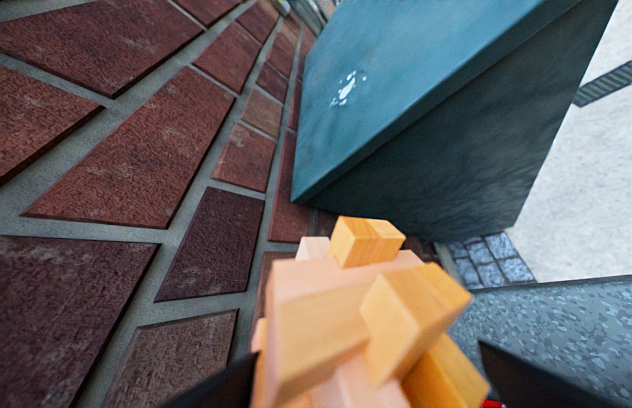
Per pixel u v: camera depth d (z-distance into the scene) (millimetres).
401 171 215
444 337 59
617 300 115
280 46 467
